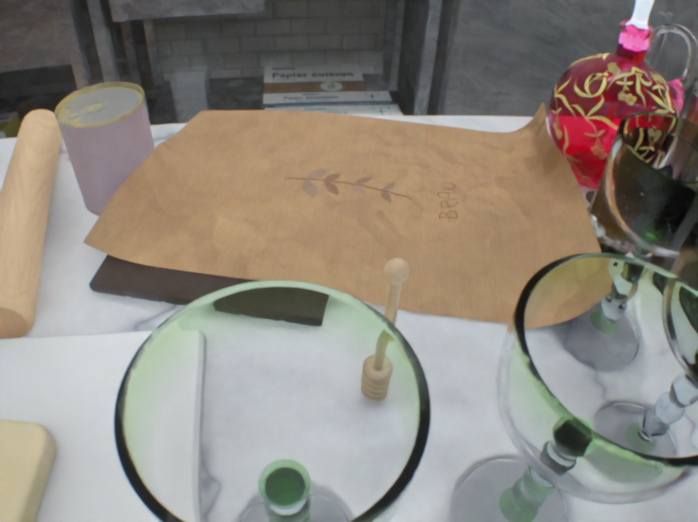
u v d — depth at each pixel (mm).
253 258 382
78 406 284
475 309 370
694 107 435
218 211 427
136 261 375
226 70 2231
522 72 1642
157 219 409
